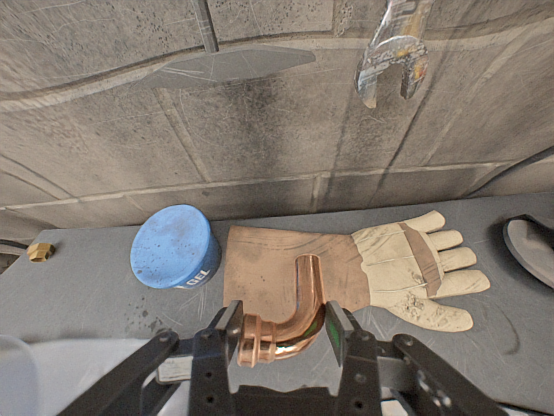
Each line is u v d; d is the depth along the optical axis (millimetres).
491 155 274
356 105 211
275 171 308
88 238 301
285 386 165
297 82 189
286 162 291
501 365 152
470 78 172
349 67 174
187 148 262
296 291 126
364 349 63
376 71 124
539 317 170
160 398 58
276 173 312
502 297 181
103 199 356
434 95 192
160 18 132
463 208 259
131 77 173
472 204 261
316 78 185
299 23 143
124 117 210
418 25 97
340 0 129
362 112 219
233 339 93
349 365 51
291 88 195
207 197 364
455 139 248
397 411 138
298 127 238
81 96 180
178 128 234
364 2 127
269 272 218
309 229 273
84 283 249
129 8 125
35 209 382
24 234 515
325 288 200
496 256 209
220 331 83
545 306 175
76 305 229
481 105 198
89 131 220
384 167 307
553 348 158
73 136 221
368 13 133
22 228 474
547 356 155
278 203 389
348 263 214
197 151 265
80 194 338
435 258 196
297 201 385
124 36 140
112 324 212
